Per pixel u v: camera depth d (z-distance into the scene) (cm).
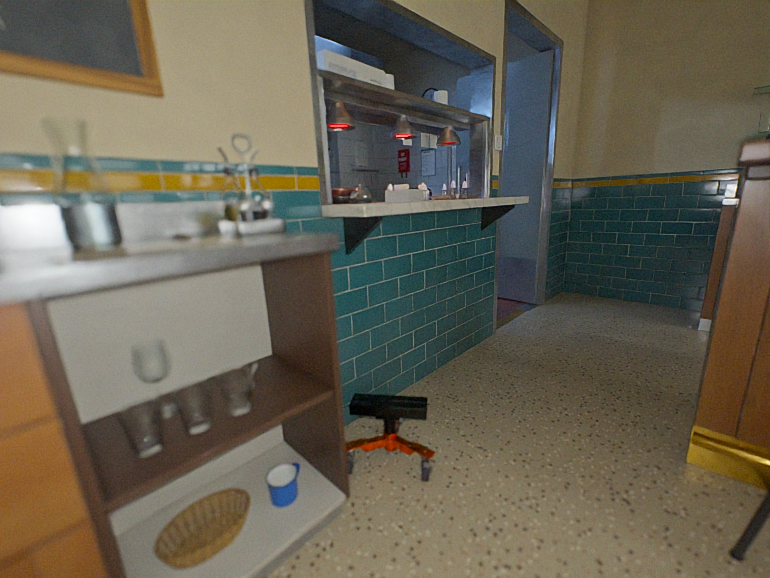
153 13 84.4
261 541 89.9
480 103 206.2
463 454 133.6
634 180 289.8
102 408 86.9
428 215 173.8
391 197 141.5
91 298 82.3
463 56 186.5
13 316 47.1
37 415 50.3
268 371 106.8
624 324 256.9
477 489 117.4
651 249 291.2
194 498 104.0
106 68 79.1
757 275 102.8
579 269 333.4
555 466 126.0
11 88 69.9
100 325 84.3
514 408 161.1
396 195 142.5
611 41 281.8
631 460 127.4
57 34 72.9
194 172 95.9
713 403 116.0
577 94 299.3
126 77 80.8
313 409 106.2
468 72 370.5
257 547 88.3
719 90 245.5
